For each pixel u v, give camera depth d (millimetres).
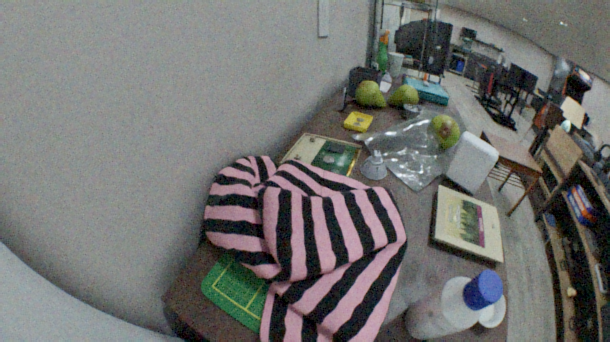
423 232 259
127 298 159
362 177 342
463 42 4358
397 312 186
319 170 314
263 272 191
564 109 883
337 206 254
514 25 2590
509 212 1144
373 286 187
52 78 54
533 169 840
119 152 136
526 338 501
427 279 210
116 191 141
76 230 102
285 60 344
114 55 98
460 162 296
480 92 3114
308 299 181
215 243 224
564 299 461
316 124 475
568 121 902
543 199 1101
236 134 294
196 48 175
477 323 155
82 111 90
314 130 455
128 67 116
